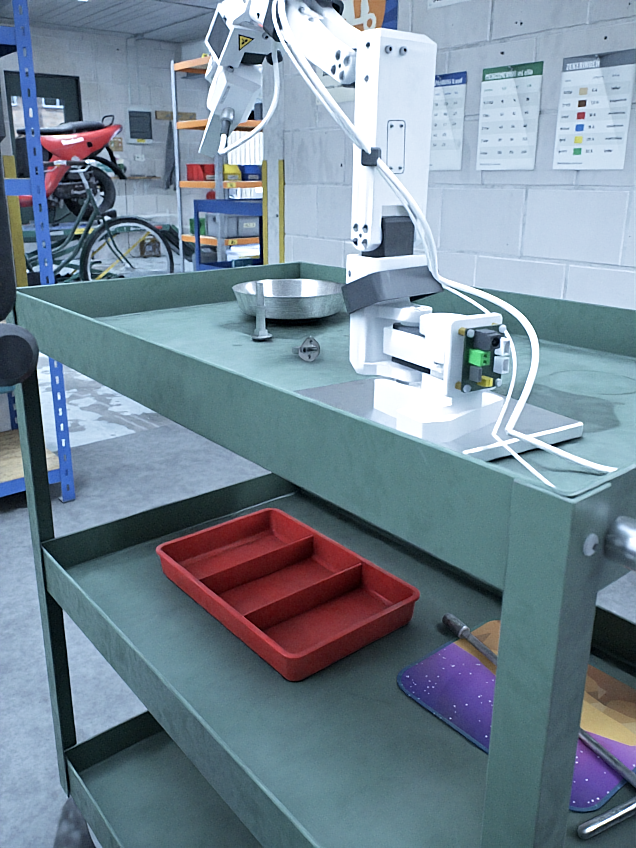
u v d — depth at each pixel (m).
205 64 5.134
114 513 2.172
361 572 0.926
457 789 0.628
